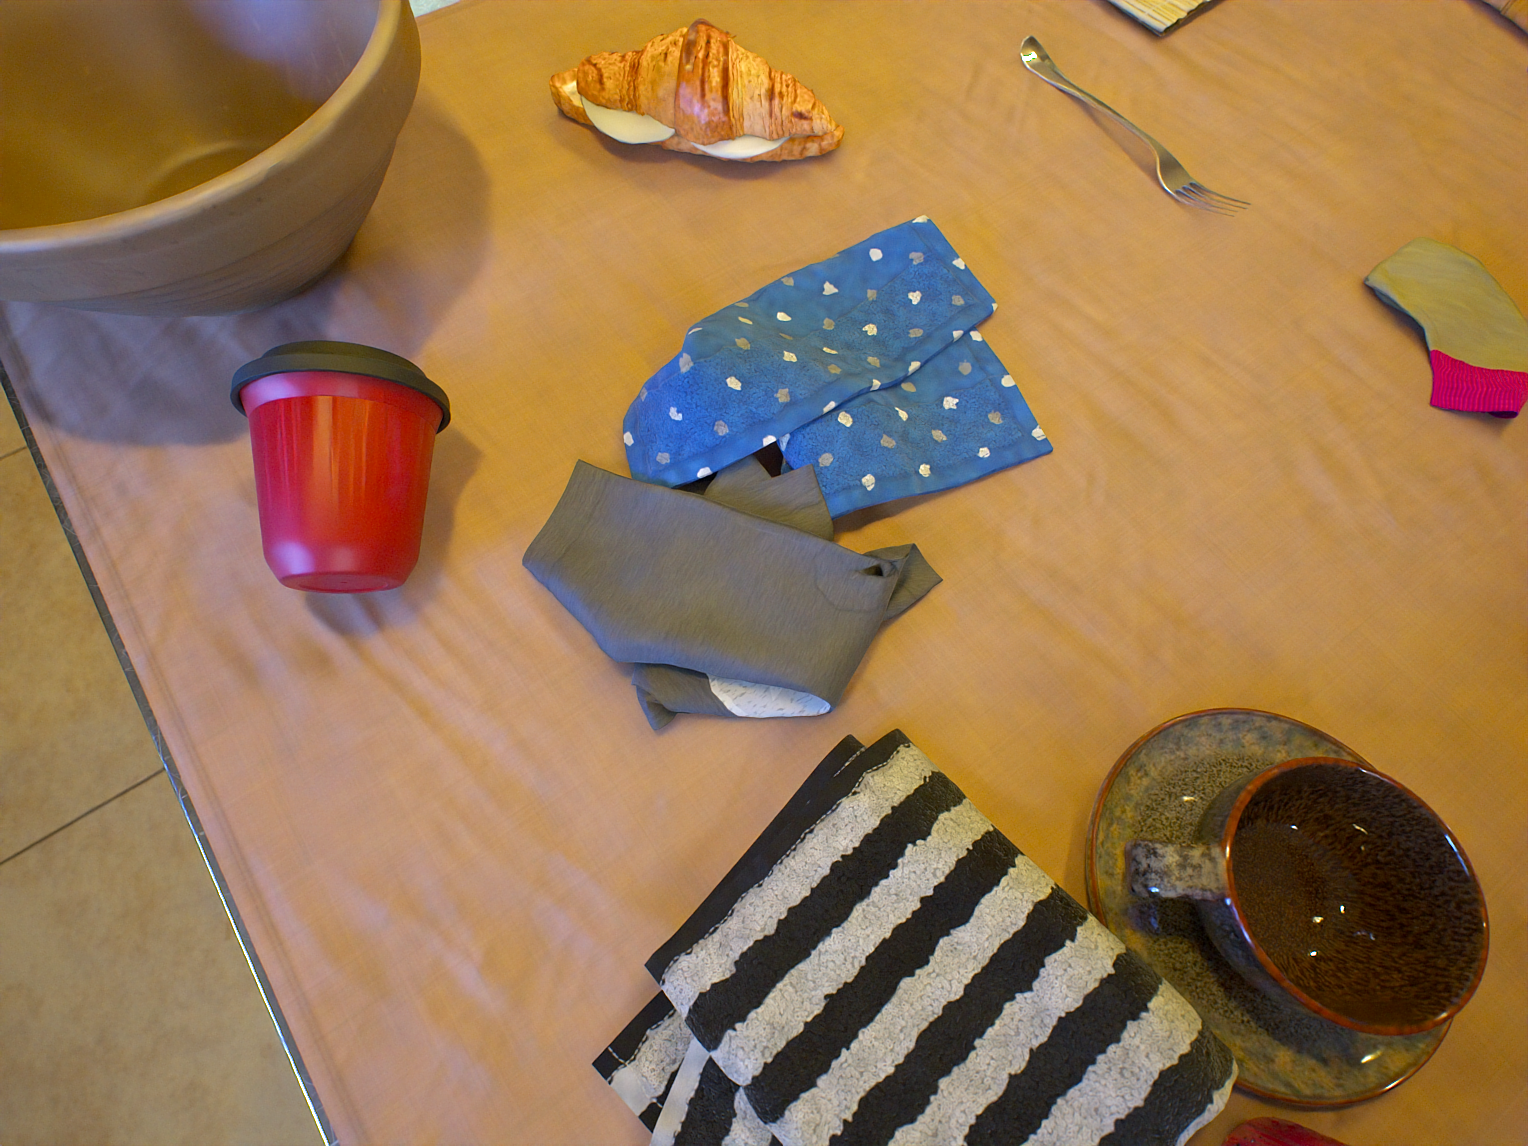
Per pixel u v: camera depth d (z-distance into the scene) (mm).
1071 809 367
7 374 441
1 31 432
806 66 561
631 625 368
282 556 342
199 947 1129
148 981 1111
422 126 525
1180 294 490
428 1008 327
